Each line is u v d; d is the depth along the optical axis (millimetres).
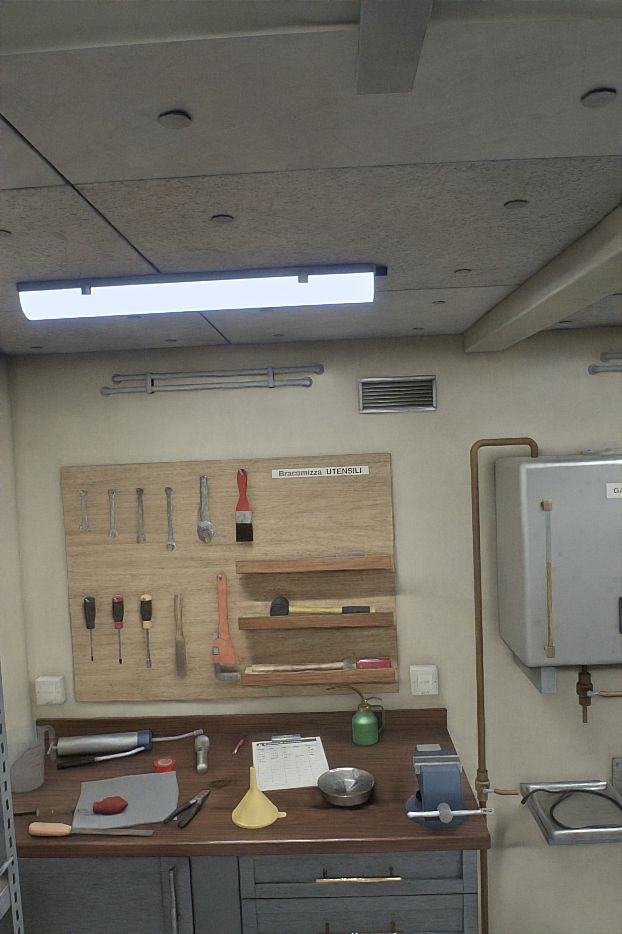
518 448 2091
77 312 1244
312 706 2153
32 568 2158
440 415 2094
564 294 1248
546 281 1274
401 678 2139
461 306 1628
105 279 1215
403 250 1124
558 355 2073
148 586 2127
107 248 1038
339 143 706
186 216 910
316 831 1582
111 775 1897
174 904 1580
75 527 2125
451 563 2116
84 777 1890
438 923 1614
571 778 2139
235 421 2114
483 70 571
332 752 1989
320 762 1917
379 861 1610
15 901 1280
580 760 2135
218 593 2079
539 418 2085
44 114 613
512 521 1894
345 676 1995
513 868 2160
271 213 914
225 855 1556
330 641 2118
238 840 1558
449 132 689
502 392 2084
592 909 2159
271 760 1942
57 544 2152
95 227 937
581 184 847
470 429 2093
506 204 907
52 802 1757
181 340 1976
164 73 555
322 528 2101
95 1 289
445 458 2100
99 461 2134
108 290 1219
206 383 2083
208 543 2114
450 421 2094
